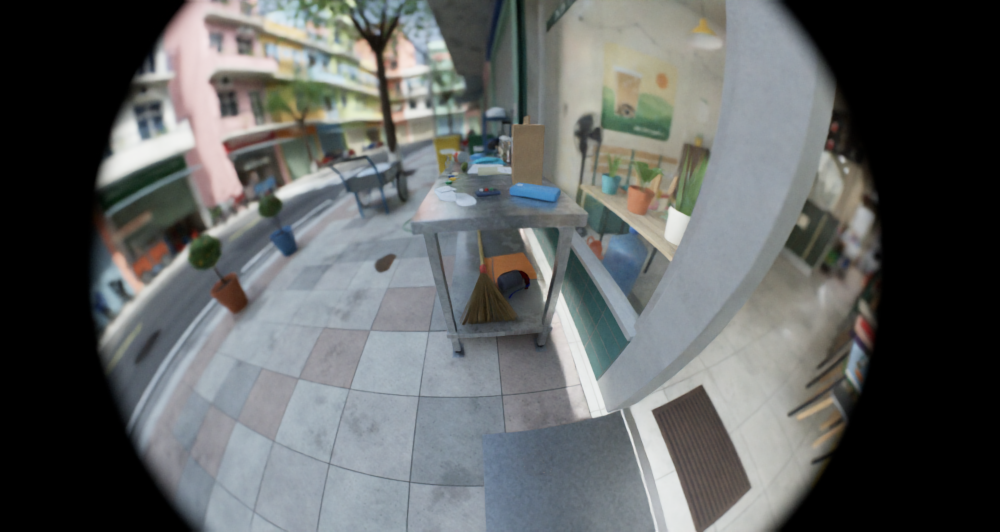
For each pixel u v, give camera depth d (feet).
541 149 2.368
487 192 2.365
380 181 7.808
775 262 4.669
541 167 2.508
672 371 1.631
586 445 2.083
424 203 2.304
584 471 1.796
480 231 5.541
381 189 8.266
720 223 0.957
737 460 1.042
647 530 0.909
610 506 1.335
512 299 3.627
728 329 3.004
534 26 3.444
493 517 1.452
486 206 2.113
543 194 2.163
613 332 2.500
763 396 1.554
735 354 2.485
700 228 1.151
